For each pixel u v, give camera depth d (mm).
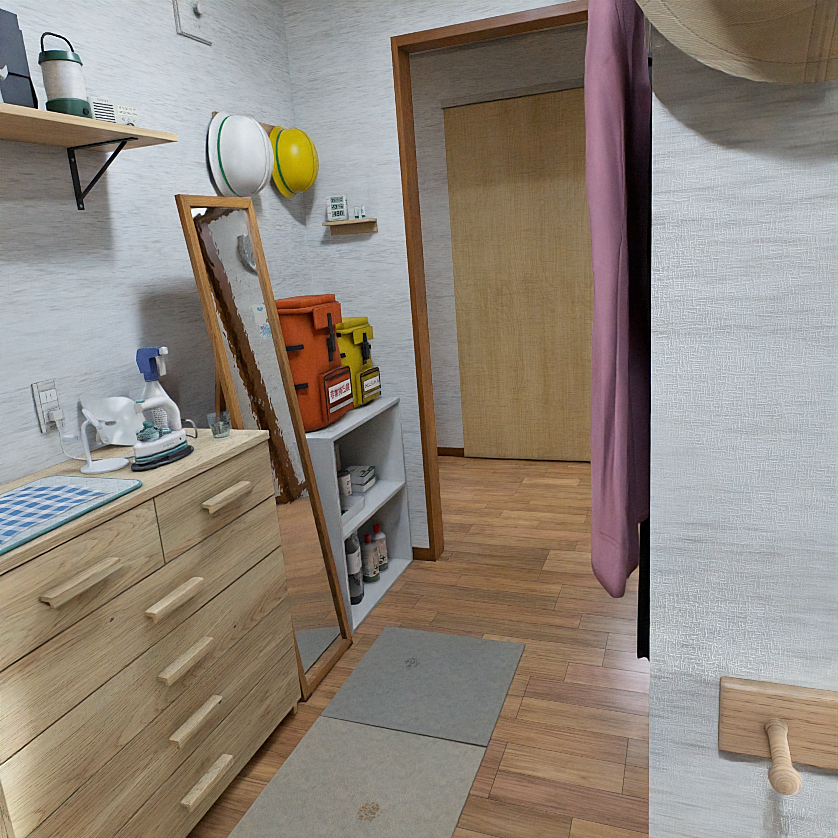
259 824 1708
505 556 3065
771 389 574
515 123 3882
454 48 3930
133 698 1463
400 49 2601
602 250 647
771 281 555
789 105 521
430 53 3982
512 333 4185
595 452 756
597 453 744
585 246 3914
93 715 1364
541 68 3806
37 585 1240
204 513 1670
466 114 3963
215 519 1710
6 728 1188
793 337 559
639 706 2034
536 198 3943
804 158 526
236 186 2316
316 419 2430
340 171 2780
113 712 1412
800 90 517
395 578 2906
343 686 2226
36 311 1697
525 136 3881
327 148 2775
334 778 1839
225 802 1794
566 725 1979
